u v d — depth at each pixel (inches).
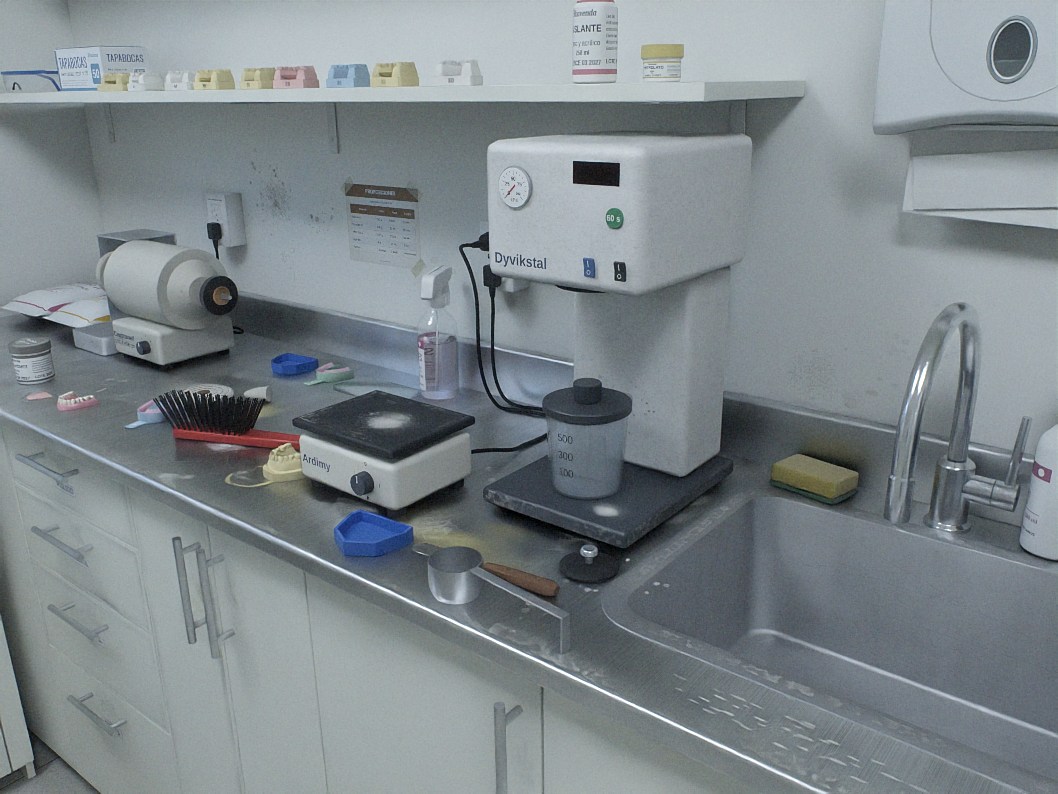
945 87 37.68
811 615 47.15
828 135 45.65
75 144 90.48
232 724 54.87
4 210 86.55
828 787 27.72
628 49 51.33
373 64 64.06
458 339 64.18
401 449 43.98
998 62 37.27
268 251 77.61
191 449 54.59
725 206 42.35
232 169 77.73
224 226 77.74
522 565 40.81
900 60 38.62
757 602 48.45
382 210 67.37
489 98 45.13
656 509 43.33
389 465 44.28
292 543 43.11
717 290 45.15
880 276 45.88
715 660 33.76
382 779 45.73
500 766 36.97
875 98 40.14
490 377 63.08
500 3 55.95
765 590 48.29
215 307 67.50
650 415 46.50
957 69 37.21
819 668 45.77
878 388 47.48
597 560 40.48
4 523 70.87
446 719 40.93
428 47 60.49
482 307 63.68
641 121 52.02
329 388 65.27
